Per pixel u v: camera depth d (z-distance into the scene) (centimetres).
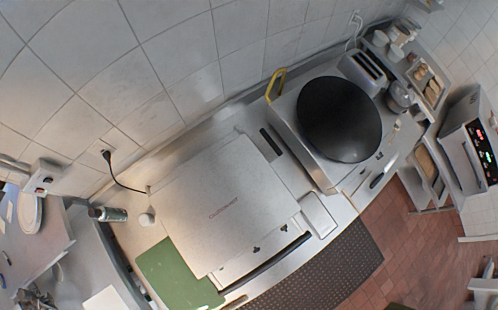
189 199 61.4
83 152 53.7
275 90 98.3
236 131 67.7
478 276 103.5
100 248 68.5
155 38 40.4
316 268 145.2
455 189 88.3
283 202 60.6
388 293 131.0
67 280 62.4
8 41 12.3
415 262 137.2
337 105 73.0
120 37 33.7
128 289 64.2
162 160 89.0
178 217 59.9
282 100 78.5
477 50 49.6
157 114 66.0
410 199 157.5
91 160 59.5
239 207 60.5
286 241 78.1
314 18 66.8
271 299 139.1
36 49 19.7
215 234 58.3
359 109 72.6
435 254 135.7
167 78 55.0
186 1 35.9
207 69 62.7
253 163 64.3
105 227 116.4
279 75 89.2
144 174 87.4
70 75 31.5
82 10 21.9
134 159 78.9
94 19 25.6
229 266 75.8
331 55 100.3
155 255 76.0
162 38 41.7
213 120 88.2
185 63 54.3
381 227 152.1
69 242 52.2
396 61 93.1
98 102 44.1
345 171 69.8
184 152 90.0
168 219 59.7
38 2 12.6
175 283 72.5
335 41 94.6
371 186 81.8
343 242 150.2
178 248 57.1
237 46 60.8
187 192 62.1
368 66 80.9
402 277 134.3
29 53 18.8
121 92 47.4
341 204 81.6
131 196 84.6
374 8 79.1
